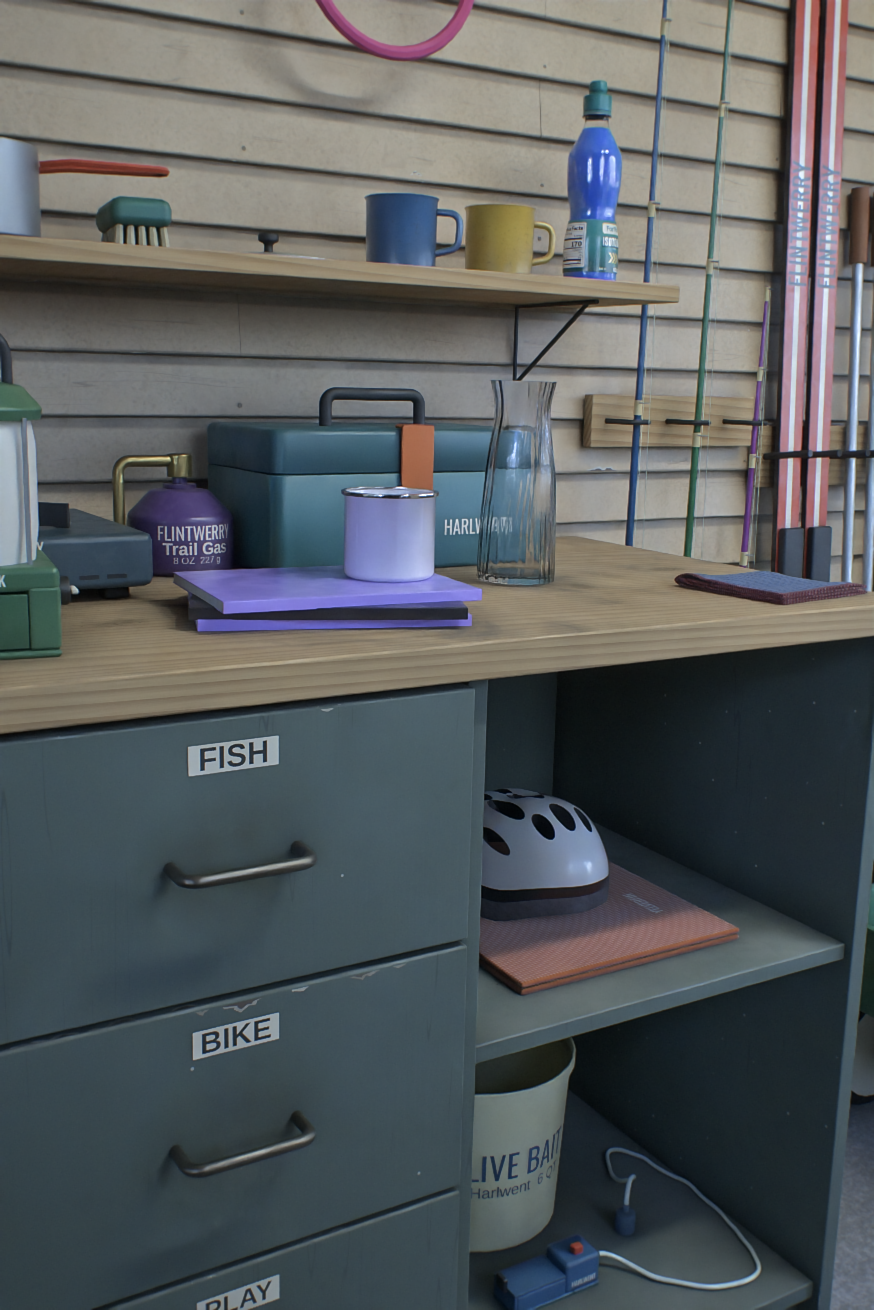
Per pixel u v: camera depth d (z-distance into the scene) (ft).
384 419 5.311
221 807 3.135
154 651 3.201
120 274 4.336
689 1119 5.372
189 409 4.862
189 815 3.097
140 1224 3.237
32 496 3.119
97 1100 3.114
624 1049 5.714
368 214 4.699
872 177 6.391
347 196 5.038
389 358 5.238
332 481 4.443
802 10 5.921
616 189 5.131
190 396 4.861
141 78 4.550
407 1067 3.570
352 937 3.398
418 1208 3.684
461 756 3.466
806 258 6.137
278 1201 3.435
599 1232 5.083
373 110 5.009
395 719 3.339
